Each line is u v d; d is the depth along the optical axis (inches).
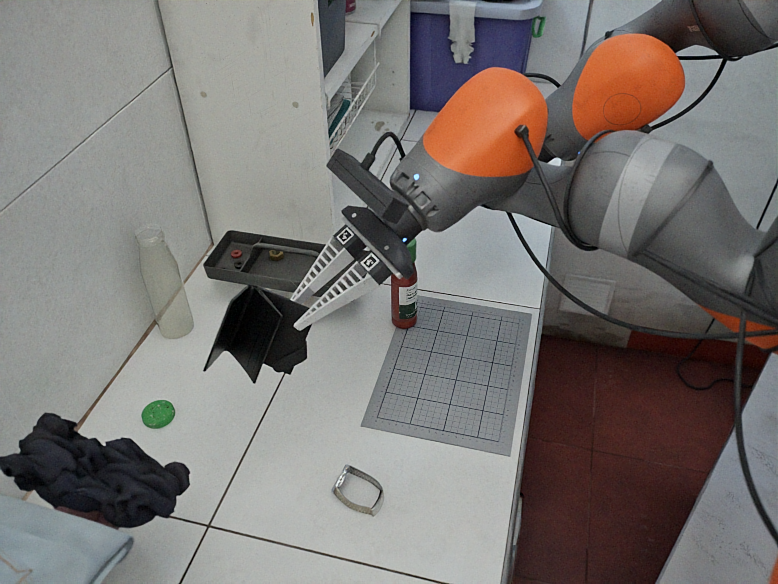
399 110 67.28
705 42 35.70
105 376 42.20
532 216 34.63
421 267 50.84
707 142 73.66
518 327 45.83
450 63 65.08
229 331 32.67
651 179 27.81
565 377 91.22
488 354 44.02
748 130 71.75
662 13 37.60
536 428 85.05
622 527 74.99
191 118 45.90
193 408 41.16
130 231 42.36
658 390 89.37
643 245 28.33
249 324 32.69
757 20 32.61
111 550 24.55
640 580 70.55
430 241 53.19
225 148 46.80
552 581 70.58
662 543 73.55
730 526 34.56
